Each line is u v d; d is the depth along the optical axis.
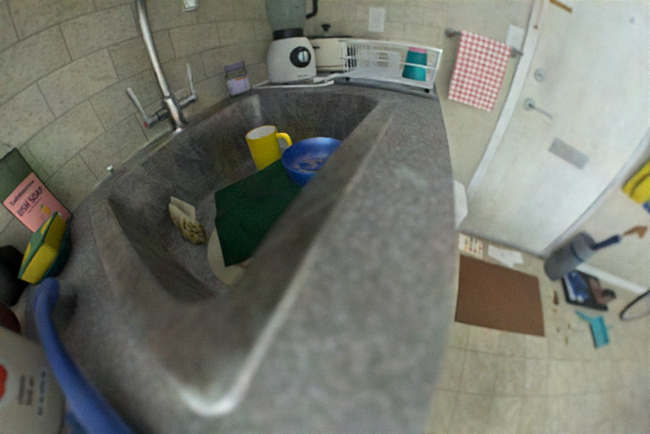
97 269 0.090
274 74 0.479
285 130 0.497
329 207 0.139
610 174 0.416
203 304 0.089
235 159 0.465
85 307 0.064
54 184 0.103
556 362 0.512
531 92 0.491
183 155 0.316
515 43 0.392
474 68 0.516
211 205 0.386
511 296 0.865
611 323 0.480
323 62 0.587
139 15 0.112
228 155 0.438
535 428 0.309
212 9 0.264
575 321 0.629
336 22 0.620
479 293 0.913
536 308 0.774
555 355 0.543
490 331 0.757
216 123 0.372
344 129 0.435
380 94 0.370
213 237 0.308
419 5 0.457
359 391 0.066
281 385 0.067
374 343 0.082
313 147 0.450
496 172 0.843
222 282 0.267
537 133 0.588
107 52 0.117
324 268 0.111
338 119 0.422
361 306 0.096
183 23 0.226
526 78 0.465
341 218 0.137
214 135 0.378
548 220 0.826
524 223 0.943
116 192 0.189
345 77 0.466
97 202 0.157
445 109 0.758
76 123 0.119
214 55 0.354
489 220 1.073
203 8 0.242
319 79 0.492
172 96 0.259
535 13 0.258
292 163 0.430
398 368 0.073
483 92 0.561
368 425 0.054
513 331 0.720
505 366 0.605
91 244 0.108
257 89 0.497
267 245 0.119
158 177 0.272
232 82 0.406
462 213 0.815
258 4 0.369
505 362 0.620
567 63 0.308
